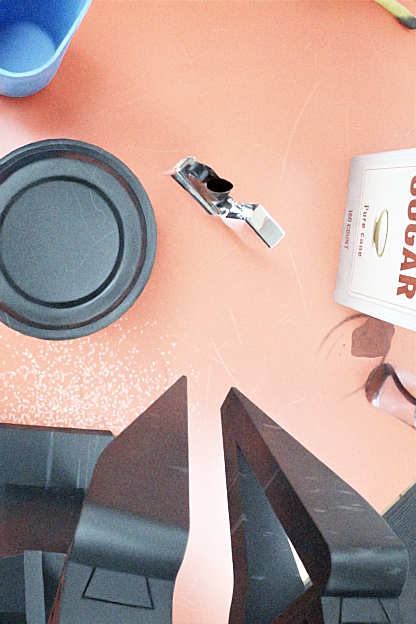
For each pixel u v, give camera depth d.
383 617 0.091
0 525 0.273
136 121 0.308
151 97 0.308
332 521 0.102
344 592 0.092
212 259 0.341
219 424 0.365
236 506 0.138
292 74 0.332
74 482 0.329
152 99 0.308
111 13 0.289
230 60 0.318
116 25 0.291
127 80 0.301
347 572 0.091
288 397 0.379
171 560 0.084
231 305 0.351
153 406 0.129
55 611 0.083
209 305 0.346
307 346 0.375
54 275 0.237
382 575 0.093
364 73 0.349
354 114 0.352
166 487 0.097
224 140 0.328
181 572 0.381
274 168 0.342
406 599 1.756
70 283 0.240
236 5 0.311
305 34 0.329
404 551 0.097
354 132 0.355
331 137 0.350
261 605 0.120
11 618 0.250
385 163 0.317
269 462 0.125
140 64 0.301
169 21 0.301
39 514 0.289
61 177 0.226
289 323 0.367
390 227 0.311
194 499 0.371
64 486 0.327
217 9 0.308
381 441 0.416
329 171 0.355
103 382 0.334
